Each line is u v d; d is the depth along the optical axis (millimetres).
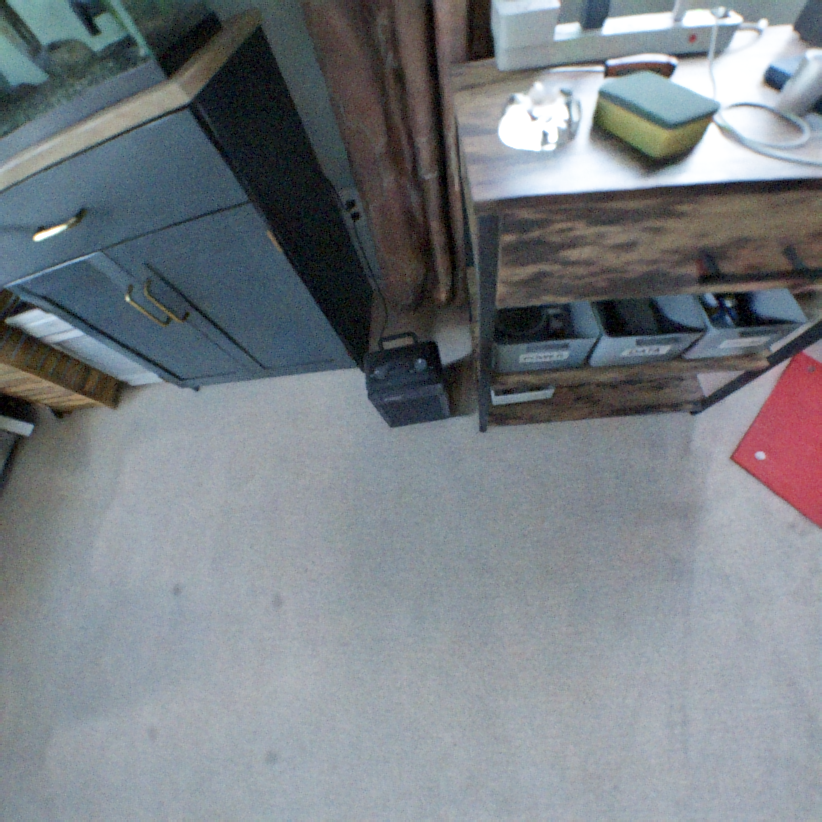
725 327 561
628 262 318
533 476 786
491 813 524
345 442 913
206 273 577
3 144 345
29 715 733
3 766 683
